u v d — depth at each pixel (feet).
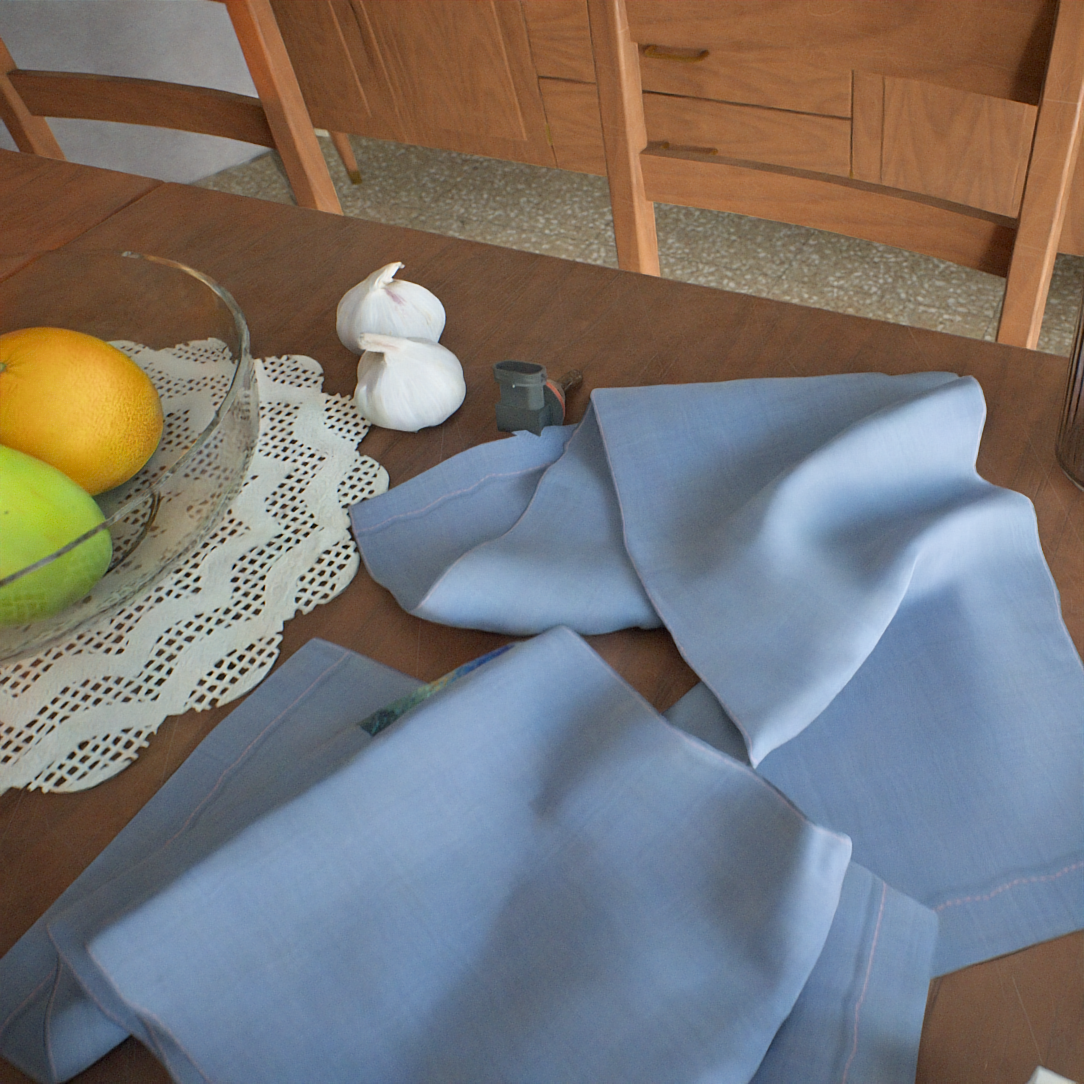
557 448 1.522
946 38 2.253
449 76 5.927
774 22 2.415
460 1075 0.923
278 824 1.018
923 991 0.971
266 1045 0.931
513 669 1.150
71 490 1.288
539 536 1.387
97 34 4.743
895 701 1.198
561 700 1.148
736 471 1.456
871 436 1.357
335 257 1.951
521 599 1.263
